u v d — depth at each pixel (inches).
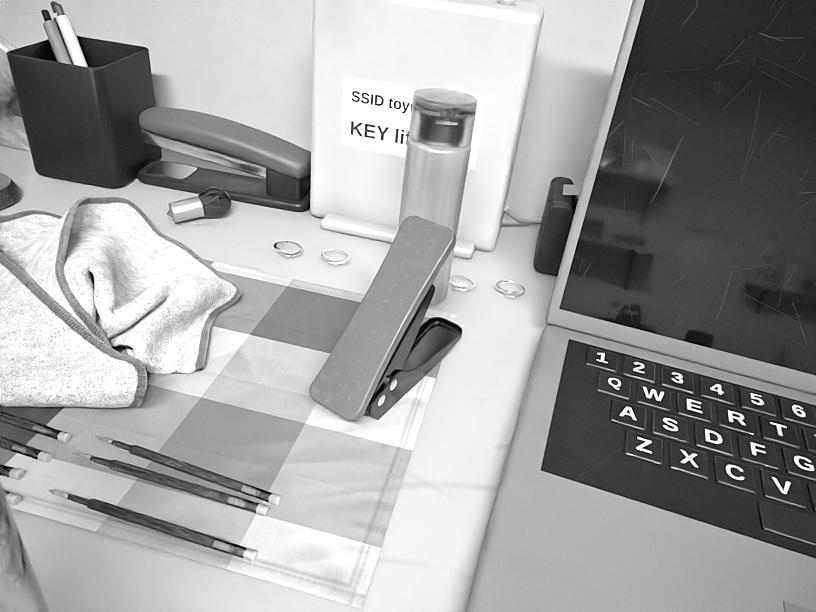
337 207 19.67
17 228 17.29
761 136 13.35
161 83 22.67
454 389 14.12
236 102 22.37
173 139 20.22
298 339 14.95
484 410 13.66
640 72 13.69
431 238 12.42
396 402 13.36
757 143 13.40
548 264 18.40
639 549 10.41
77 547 10.17
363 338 12.16
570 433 12.44
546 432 12.41
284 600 9.77
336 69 17.43
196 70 22.10
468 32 16.14
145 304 13.48
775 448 12.67
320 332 15.26
